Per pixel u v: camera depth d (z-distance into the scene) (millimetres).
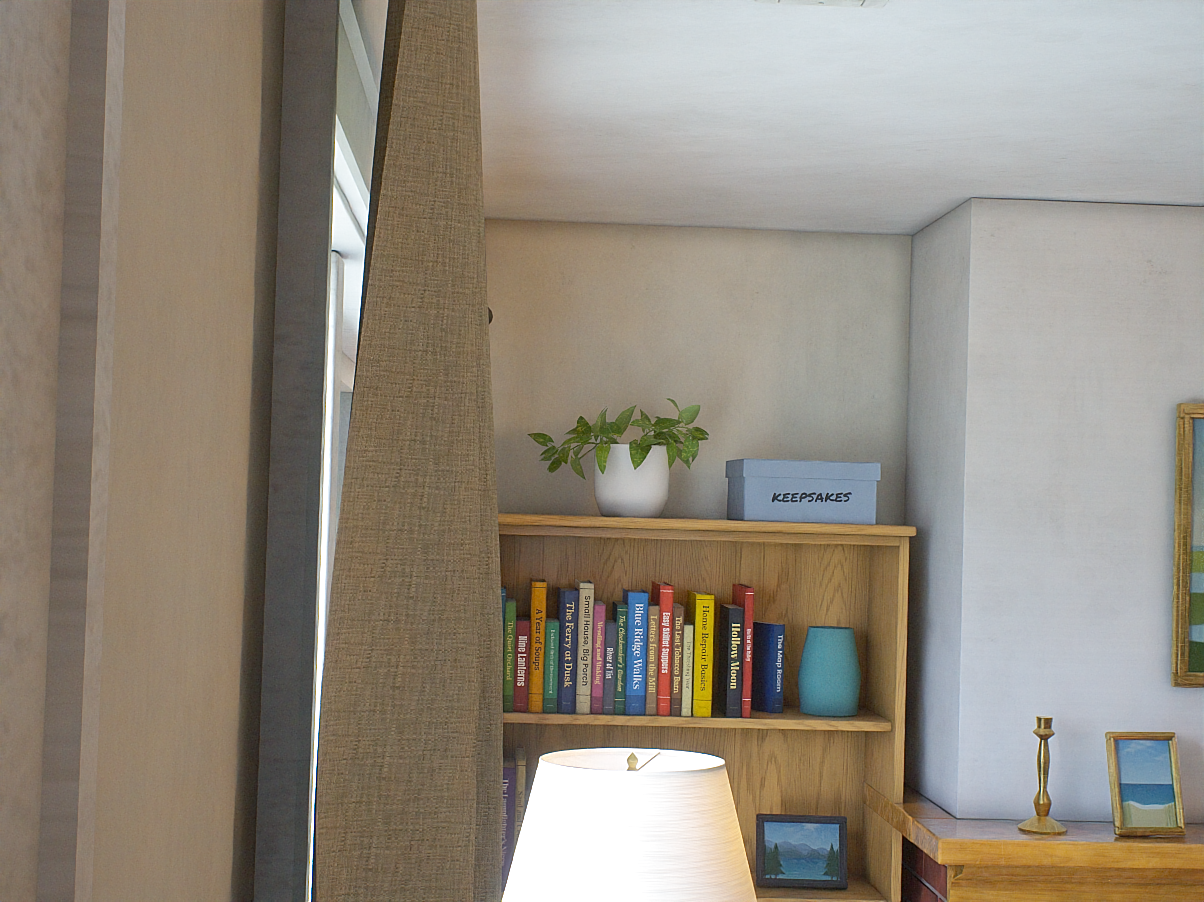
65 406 321
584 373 3662
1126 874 3089
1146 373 3254
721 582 3622
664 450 3393
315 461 743
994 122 2628
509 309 3657
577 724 3596
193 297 545
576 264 3667
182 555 540
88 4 324
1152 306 3258
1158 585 3245
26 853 312
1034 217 3249
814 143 2814
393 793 702
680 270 3680
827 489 3395
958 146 2805
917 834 3156
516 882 2407
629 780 2347
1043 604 3231
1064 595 3233
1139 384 3253
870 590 3623
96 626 332
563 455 3377
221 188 592
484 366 765
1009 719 3221
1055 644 3230
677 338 3676
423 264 704
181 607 541
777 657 3484
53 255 317
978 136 2728
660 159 2979
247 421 670
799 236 3698
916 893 3474
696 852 2343
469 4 714
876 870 3490
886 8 2053
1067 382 3245
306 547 740
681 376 3675
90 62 324
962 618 3221
